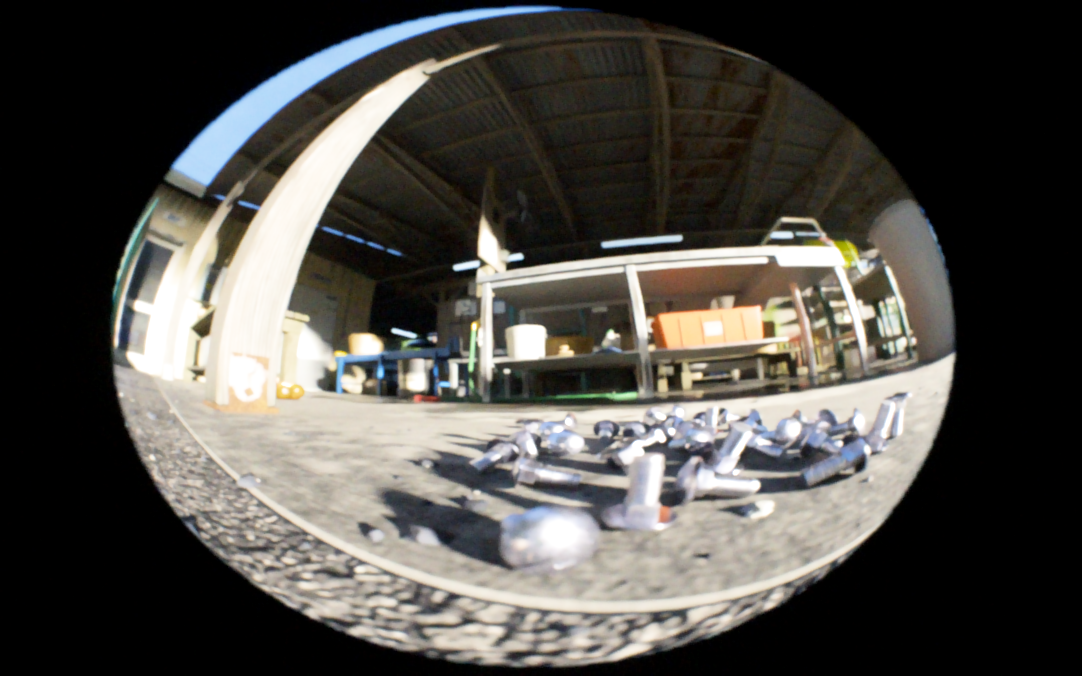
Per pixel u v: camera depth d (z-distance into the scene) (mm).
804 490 78
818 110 815
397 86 708
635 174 3418
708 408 258
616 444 135
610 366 2145
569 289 1867
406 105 1696
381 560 58
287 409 543
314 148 517
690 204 4339
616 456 134
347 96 1290
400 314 8267
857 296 1588
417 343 10176
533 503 124
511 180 3525
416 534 77
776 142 1632
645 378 1310
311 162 497
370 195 3389
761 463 136
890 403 78
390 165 2750
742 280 1643
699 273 1567
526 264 6698
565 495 134
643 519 84
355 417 521
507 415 674
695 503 101
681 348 1333
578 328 4480
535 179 3508
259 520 57
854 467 69
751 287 1635
